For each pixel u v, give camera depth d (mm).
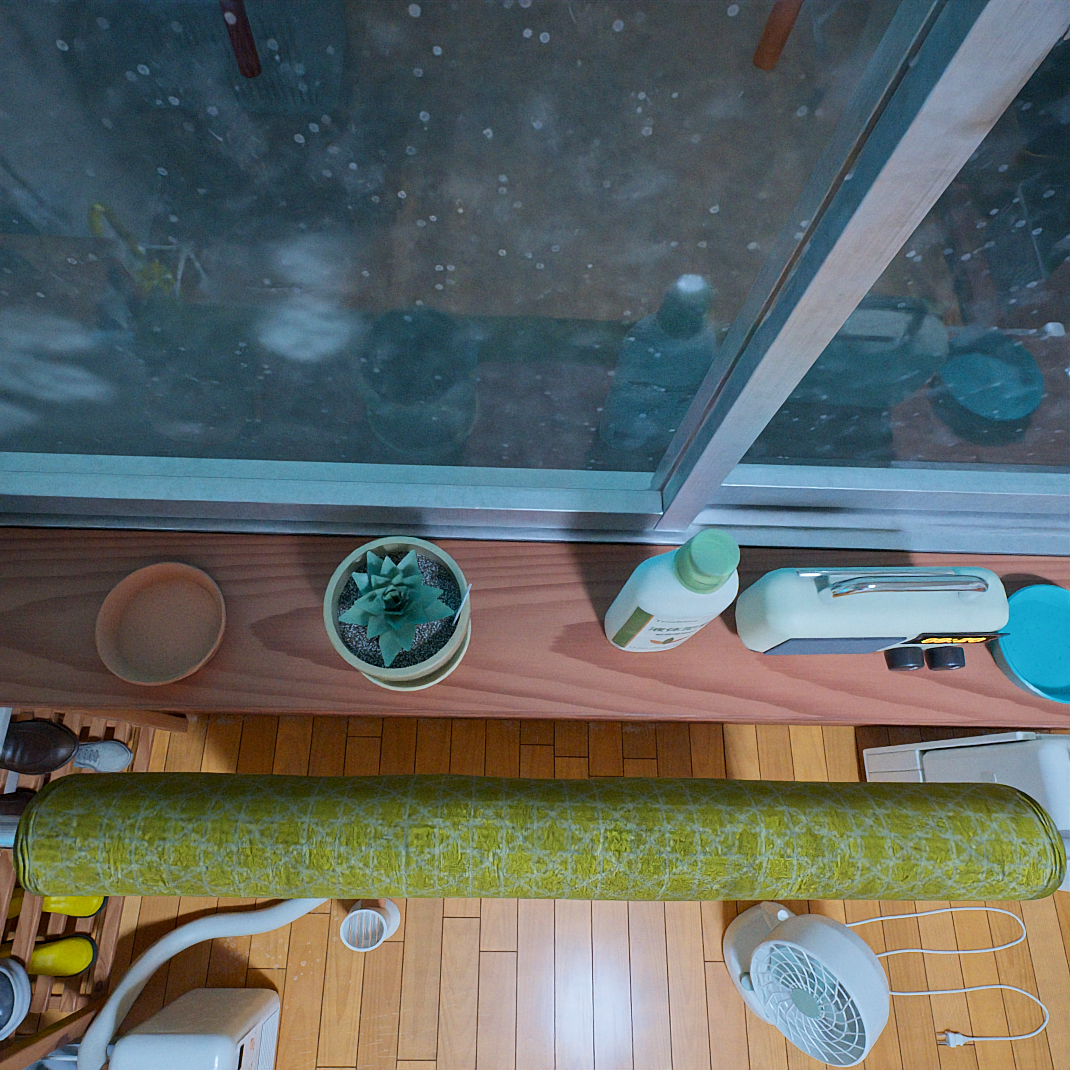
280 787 648
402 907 1371
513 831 617
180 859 602
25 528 596
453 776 694
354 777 684
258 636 573
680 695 570
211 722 1473
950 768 1185
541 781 682
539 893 631
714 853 617
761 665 581
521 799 642
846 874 622
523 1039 1306
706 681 575
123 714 1206
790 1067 1307
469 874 613
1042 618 600
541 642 580
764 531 620
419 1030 1304
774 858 618
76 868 601
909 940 1387
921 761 1277
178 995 1307
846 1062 1118
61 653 562
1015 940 1395
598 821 625
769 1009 1224
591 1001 1331
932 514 632
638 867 615
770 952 1266
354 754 1463
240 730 1470
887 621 496
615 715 565
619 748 1488
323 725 1480
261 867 605
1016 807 655
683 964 1357
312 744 1466
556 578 600
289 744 1464
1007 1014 1351
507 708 561
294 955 1336
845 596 477
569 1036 1310
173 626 568
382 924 1289
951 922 1401
